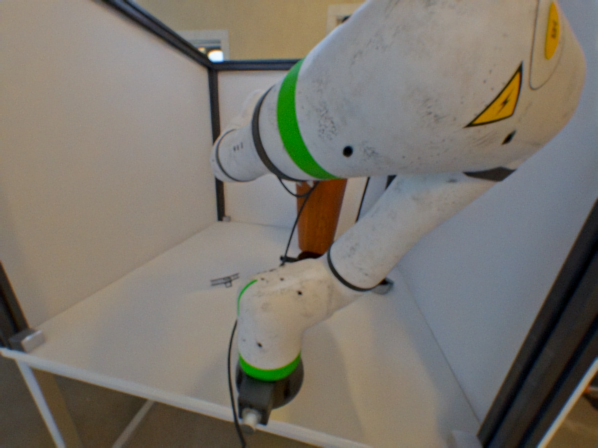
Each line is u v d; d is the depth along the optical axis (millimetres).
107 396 1200
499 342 397
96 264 719
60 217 610
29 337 512
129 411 1138
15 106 504
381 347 575
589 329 256
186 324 615
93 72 651
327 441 397
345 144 159
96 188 693
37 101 539
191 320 630
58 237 610
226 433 1071
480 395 428
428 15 98
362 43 122
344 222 1333
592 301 239
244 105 495
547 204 337
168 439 1039
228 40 1437
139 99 806
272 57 1433
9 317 510
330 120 155
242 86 1207
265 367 401
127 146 779
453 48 96
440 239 642
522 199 381
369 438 391
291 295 393
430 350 574
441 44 97
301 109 175
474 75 99
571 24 332
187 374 482
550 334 282
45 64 547
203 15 1430
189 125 1086
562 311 271
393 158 146
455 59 98
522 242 372
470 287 490
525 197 376
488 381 412
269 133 227
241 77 1194
